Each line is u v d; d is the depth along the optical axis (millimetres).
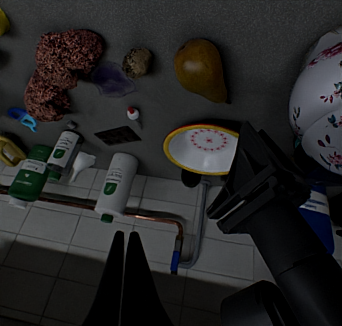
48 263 710
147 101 480
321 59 257
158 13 315
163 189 815
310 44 315
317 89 247
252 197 238
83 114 564
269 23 301
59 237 749
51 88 464
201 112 479
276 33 310
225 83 401
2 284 687
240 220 227
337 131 232
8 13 358
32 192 695
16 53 428
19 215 796
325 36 295
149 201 795
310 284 177
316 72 254
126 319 68
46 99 465
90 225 764
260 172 215
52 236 752
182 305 636
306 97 261
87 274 688
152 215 770
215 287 652
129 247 79
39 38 388
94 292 662
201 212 732
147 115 521
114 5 317
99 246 728
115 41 367
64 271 696
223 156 589
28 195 685
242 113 459
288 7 281
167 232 738
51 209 803
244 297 216
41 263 711
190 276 670
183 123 523
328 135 240
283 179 211
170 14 314
